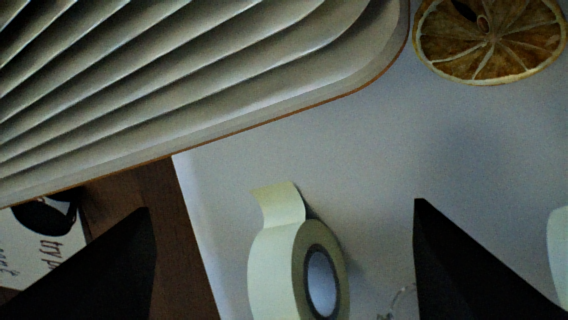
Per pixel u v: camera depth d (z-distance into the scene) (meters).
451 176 0.312
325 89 0.074
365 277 0.369
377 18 0.076
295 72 0.077
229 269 0.380
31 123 0.084
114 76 0.078
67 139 0.087
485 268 0.103
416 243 0.127
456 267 0.104
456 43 0.264
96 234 0.378
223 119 0.079
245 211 0.346
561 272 0.278
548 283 0.355
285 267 0.307
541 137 0.291
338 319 0.329
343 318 0.334
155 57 0.074
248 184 0.333
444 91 0.282
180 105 0.078
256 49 0.077
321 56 0.077
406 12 0.076
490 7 0.252
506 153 0.299
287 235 0.319
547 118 0.284
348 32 0.077
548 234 0.291
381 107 0.292
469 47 0.264
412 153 0.306
